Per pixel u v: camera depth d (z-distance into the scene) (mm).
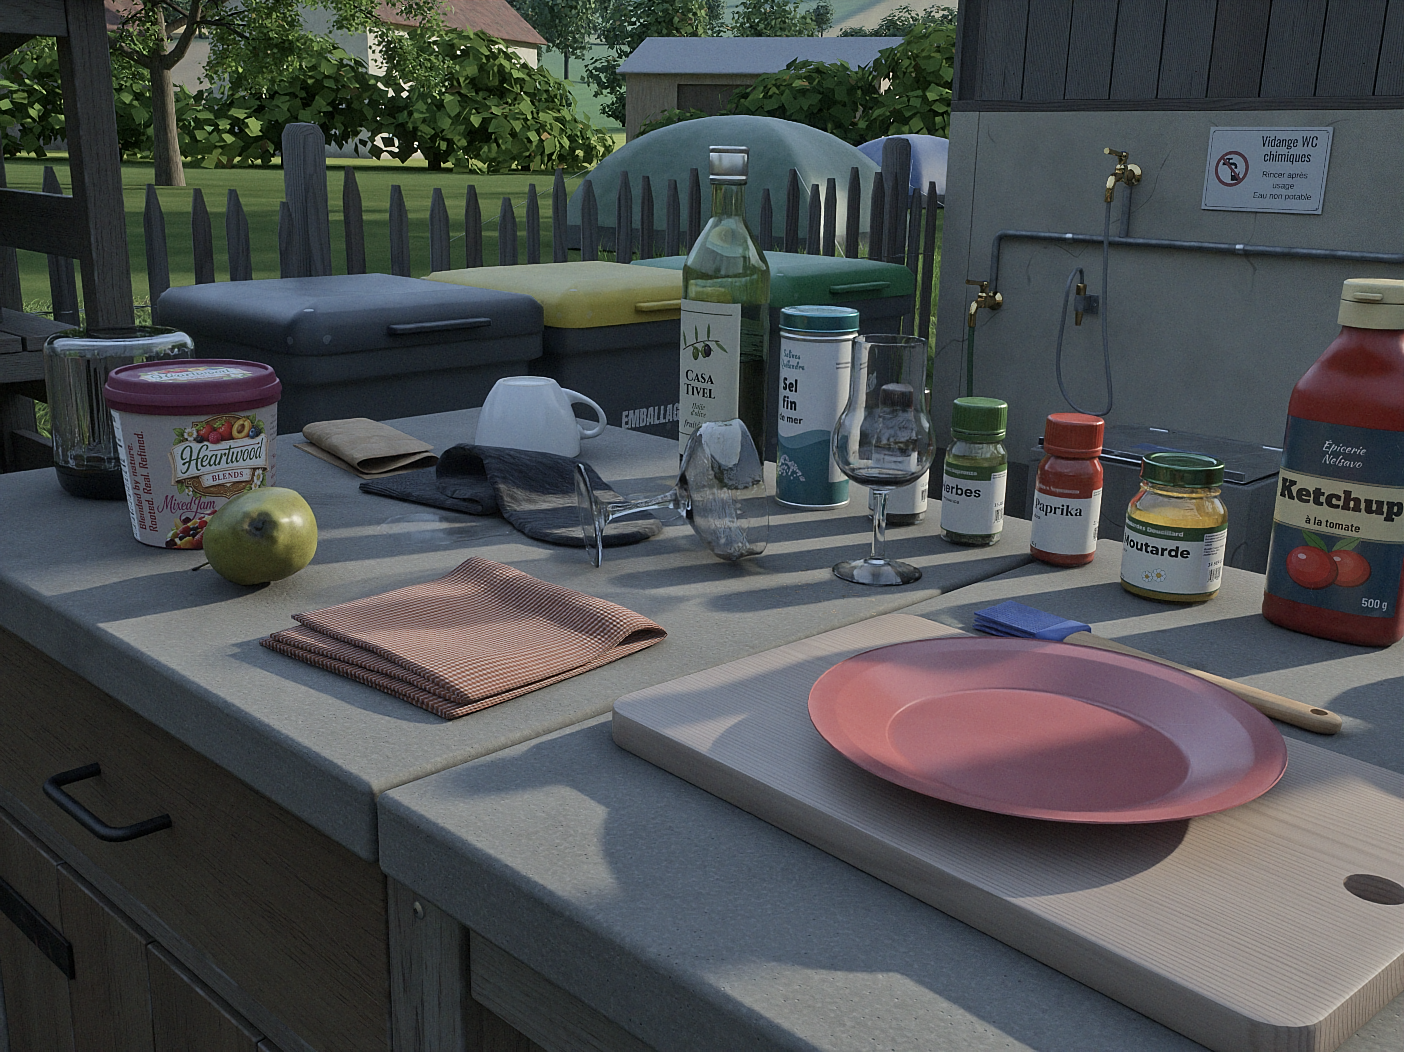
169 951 916
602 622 786
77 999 1037
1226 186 3556
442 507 1081
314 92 41182
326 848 724
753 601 876
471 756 657
